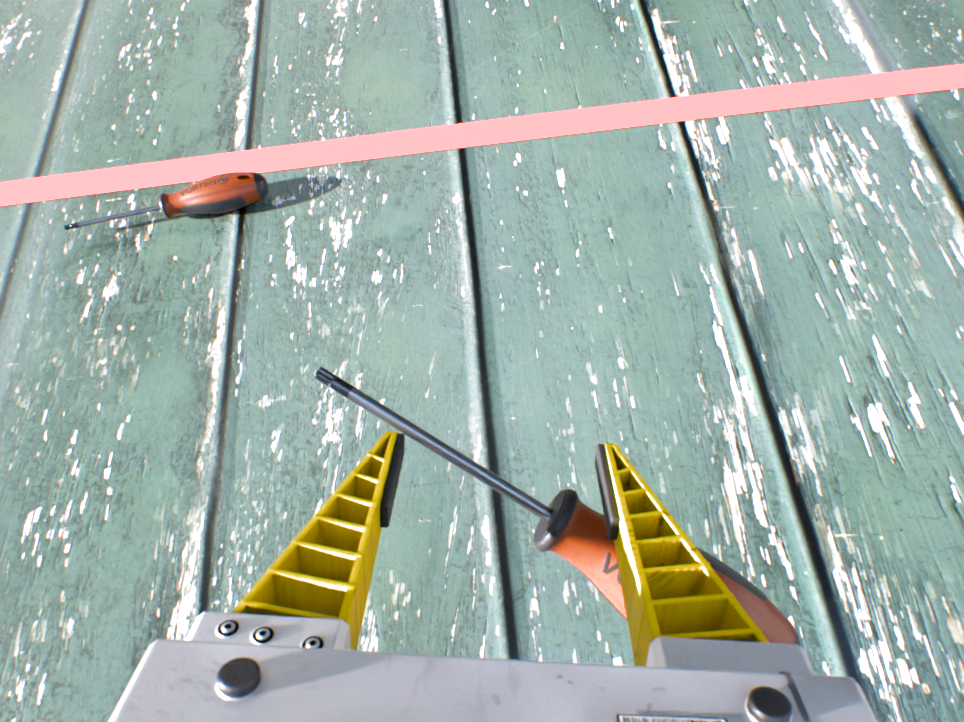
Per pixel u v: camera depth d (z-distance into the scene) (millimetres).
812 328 472
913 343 462
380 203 550
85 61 657
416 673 111
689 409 451
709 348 471
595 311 490
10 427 478
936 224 505
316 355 489
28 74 655
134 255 542
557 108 586
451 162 565
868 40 600
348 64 629
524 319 491
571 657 387
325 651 114
